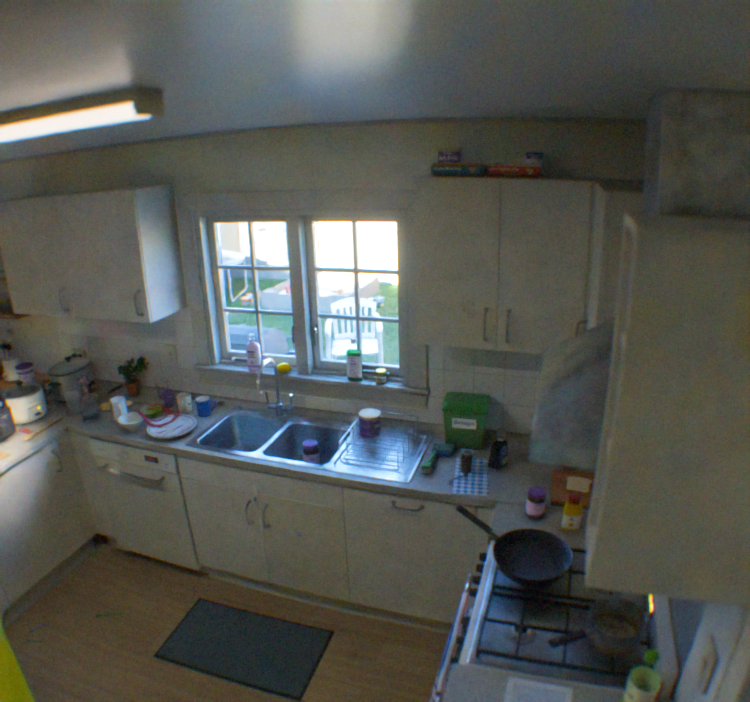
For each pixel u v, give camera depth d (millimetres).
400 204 2588
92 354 3599
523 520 2120
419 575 2539
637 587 1014
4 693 1352
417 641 2664
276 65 823
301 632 2736
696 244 789
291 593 2960
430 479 2430
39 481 2851
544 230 2116
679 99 1033
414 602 2608
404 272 2712
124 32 520
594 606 1531
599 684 1393
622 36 596
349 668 2521
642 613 1470
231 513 2805
